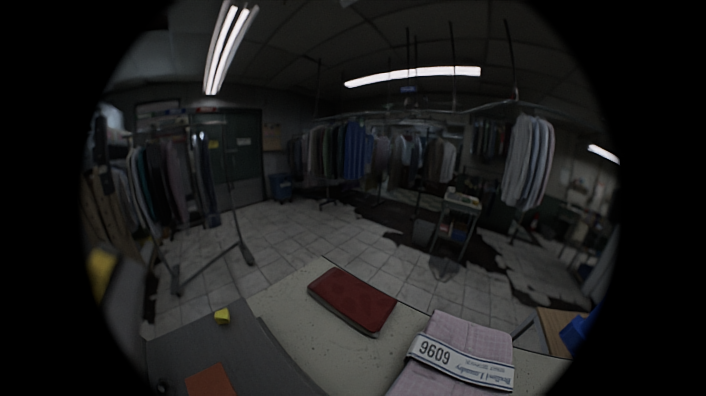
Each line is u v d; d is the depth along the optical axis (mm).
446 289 1312
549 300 736
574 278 729
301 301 349
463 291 1248
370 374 188
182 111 743
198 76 1366
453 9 530
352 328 289
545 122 515
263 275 1425
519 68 833
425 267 1661
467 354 162
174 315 662
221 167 2572
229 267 1426
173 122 1302
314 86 2917
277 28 970
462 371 135
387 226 2657
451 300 1172
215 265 1397
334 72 2274
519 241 2000
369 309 314
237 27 608
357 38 1271
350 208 3363
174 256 1304
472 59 1145
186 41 576
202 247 1634
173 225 1894
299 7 716
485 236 2274
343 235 2322
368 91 3189
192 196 2061
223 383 92
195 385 66
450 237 1725
